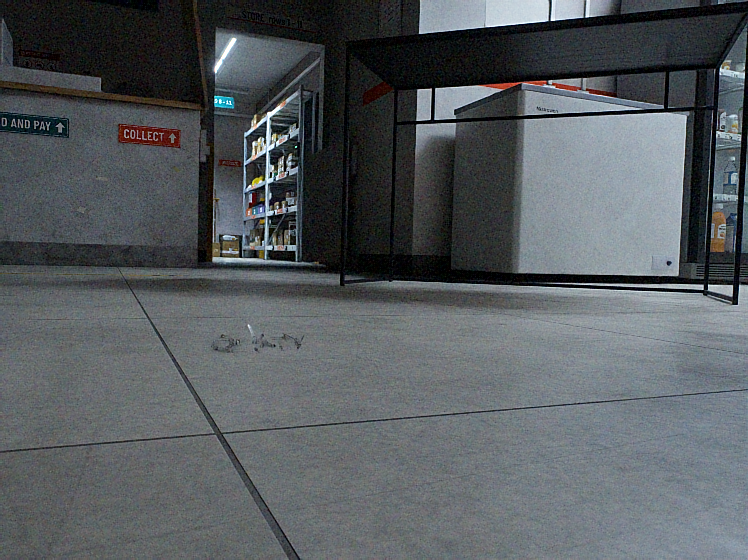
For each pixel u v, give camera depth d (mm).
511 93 2747
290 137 7611
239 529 219
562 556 206
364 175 3834
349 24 4093
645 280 3675
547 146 2751
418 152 3210
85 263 3333
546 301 1504
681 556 208
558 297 1686
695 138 3157
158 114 3436
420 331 821
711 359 648
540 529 226
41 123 3216
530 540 217
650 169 2992
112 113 3346
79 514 228
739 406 434
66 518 224
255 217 9365
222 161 11570
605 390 475
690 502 256
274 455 300
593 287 2155
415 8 3215
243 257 10219
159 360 550
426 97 3211
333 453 306
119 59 5417
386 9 3544
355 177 3973
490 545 212
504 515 237
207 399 410
